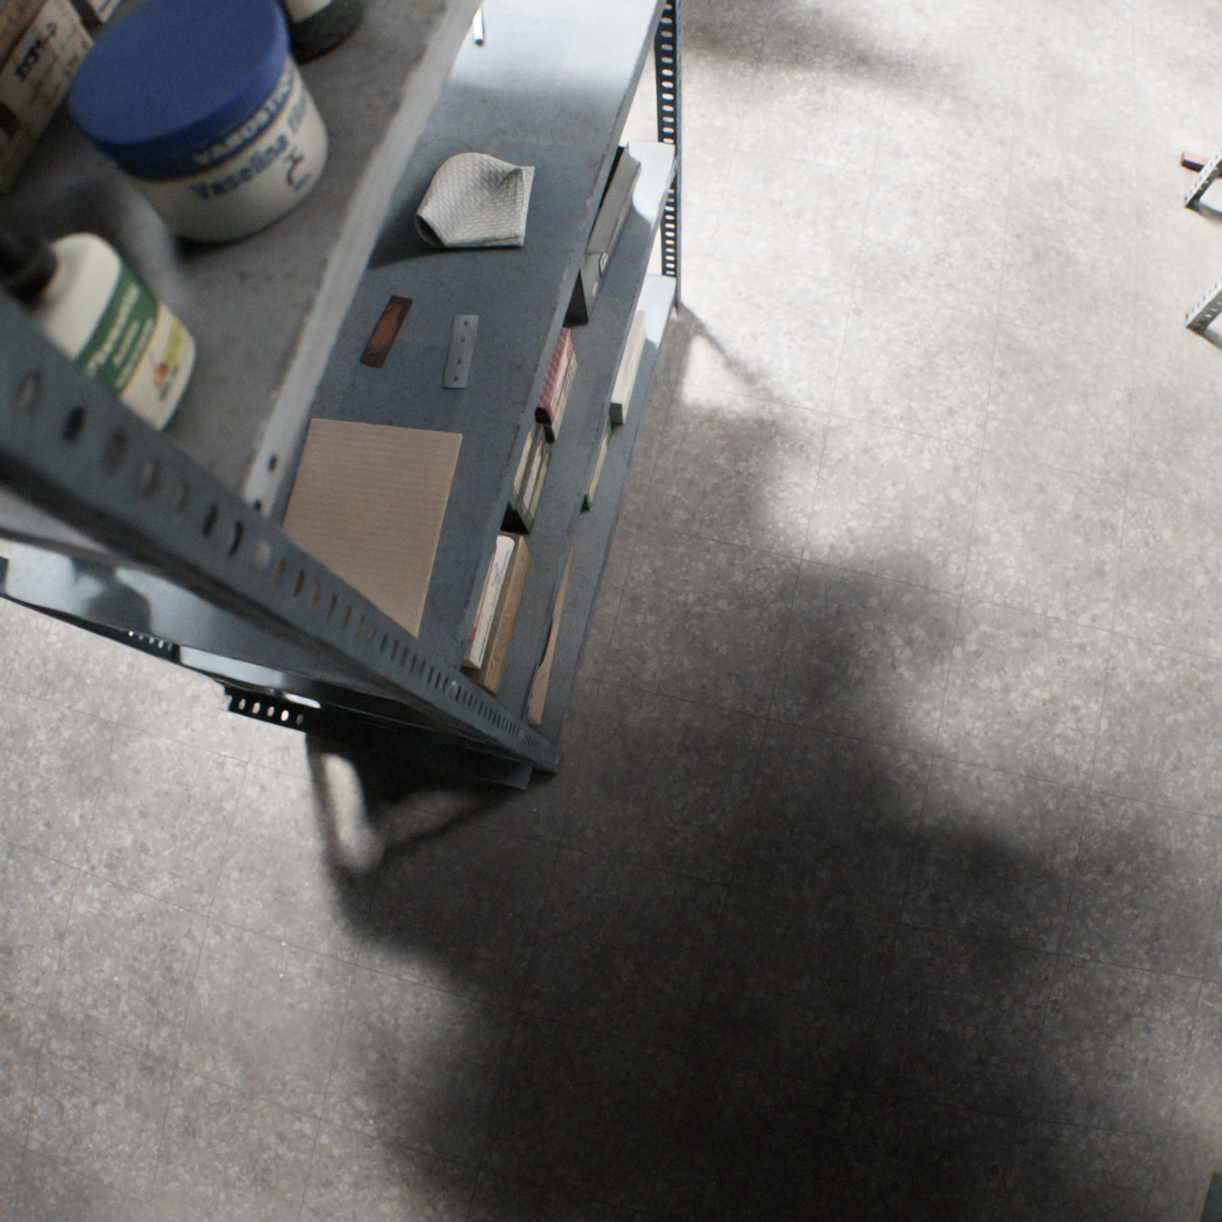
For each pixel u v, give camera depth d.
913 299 1.771
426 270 0.882
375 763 1.648
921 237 1.799
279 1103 1.536
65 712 1.702
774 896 1.565
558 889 1.588
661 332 1.673
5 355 0.232
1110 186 1.808
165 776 1.665
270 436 0.409
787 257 1.803
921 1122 1.472
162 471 0.327
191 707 1.689
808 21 1.936
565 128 0.909
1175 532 1.648
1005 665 1.619
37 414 0.253
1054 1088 1.467
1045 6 1.924
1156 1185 1.415
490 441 0.840
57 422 0.263
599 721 1.641
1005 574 1.652
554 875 1.593
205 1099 1.542
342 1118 1.526
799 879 1.569
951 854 1.561
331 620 0.520
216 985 1.584
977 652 1.627
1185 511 1.655
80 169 0.443
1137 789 1.561
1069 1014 1.492
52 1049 1.572
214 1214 1.497
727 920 1.562
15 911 1.629
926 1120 1.472
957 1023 1.503
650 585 1.684
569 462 1.233
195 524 0.359
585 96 0.916
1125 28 1.903
